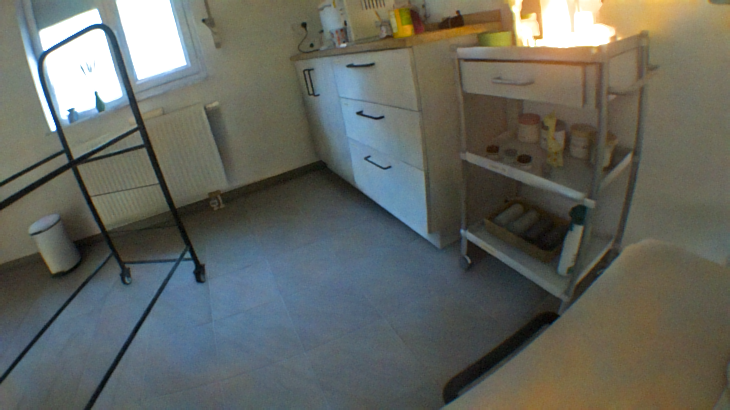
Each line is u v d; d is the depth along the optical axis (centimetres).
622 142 66.1
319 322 103.9
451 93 102.0
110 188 193.4
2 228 189.1
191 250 138.5
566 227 78.1
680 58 42.3
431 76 98.1
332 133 187.5
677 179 49.4
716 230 38.5
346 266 129.6
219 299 128.5
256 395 80.4
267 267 143.2
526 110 103.0
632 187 58.5
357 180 172.3
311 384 80.4
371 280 117.1
